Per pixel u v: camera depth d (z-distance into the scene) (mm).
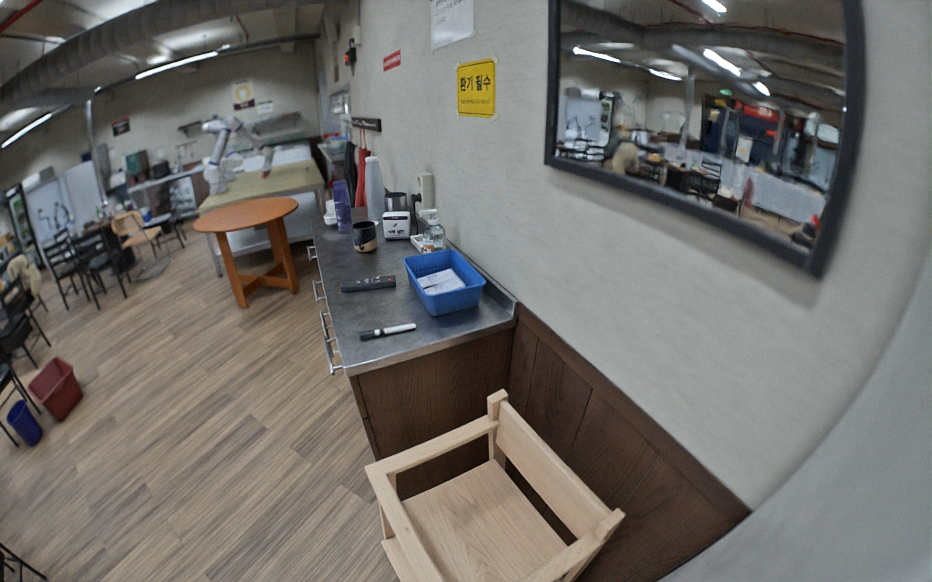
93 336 2021
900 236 140
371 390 797
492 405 771
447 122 995
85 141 3514
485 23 680
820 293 244
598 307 608
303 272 3055
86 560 553
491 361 940
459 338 829
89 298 2546
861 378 193
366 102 1935
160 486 1097
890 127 120
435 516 763
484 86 763
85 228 2607
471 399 980
